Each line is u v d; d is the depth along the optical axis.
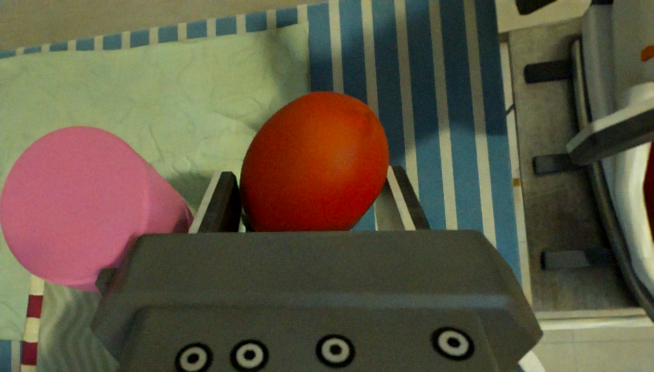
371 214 0.307
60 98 0.352
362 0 0.321
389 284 0.078
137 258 0.090
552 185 0.299
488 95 0.301
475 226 0.295
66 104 0.351
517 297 0.079
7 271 0.346
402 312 0.076
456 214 0.298
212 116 0.330
